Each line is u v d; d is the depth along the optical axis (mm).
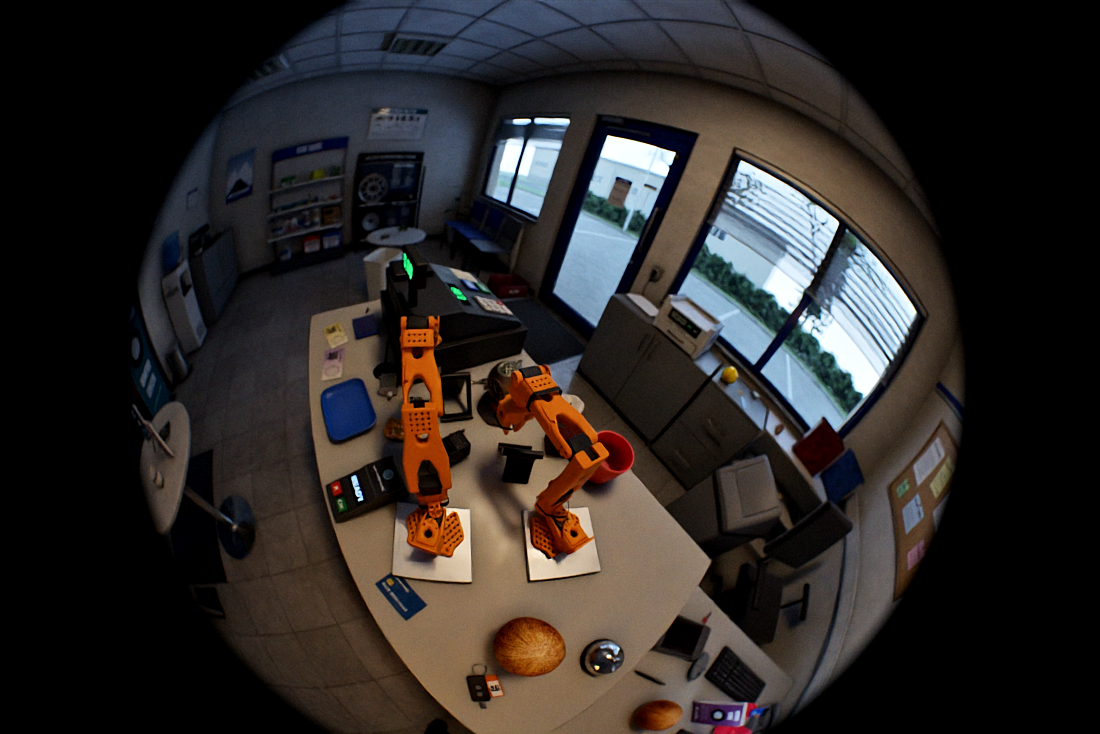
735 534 847
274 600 395
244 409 993
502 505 492
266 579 449
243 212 1272
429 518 354
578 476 326
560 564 417
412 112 2090
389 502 407
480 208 3337
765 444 1477
